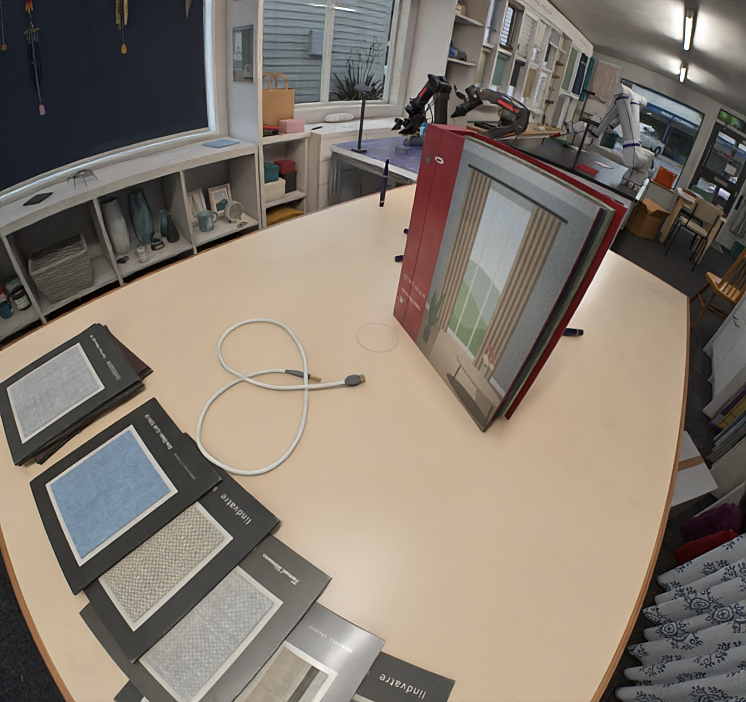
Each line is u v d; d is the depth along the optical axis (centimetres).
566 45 370.9
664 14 167.4
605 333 63.2
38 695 50.8
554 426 45.9
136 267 144.7
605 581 30.4
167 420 39.5
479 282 38.4
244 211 189.9
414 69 229.3
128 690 18.6
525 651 25.6
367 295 62.7
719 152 411.4
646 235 379.9
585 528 35.1
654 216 358.2
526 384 41.5
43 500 29.0
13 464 31.4
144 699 18.4
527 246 31.0
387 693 22.5
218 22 125.3
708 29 144.4
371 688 22.8
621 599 28.7
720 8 102.0
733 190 422.3
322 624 26.0
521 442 43.6
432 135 38.4
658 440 45.0
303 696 21.1
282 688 21.4
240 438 40.2
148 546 28.4
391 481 38.5
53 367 40.5
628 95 215.3
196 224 176.4
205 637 23.5
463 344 43.9
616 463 41.9
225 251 69.4
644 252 343.5
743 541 67.6
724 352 182.1
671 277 308.1
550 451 42.9
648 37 252.4
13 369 41.3
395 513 35.8
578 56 409.1
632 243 356.5
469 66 242.4
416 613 28.4
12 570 22.9
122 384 40.6
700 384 189.7
